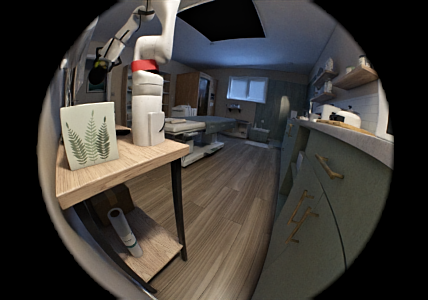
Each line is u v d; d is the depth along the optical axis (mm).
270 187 1527
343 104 948
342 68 882
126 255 394
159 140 364
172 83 3872
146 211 958
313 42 1377
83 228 217
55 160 188
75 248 79
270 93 3777
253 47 2293
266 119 4075
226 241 796
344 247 106
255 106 4143
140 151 294
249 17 1232
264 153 2820
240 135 4082
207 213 1057
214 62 3695
